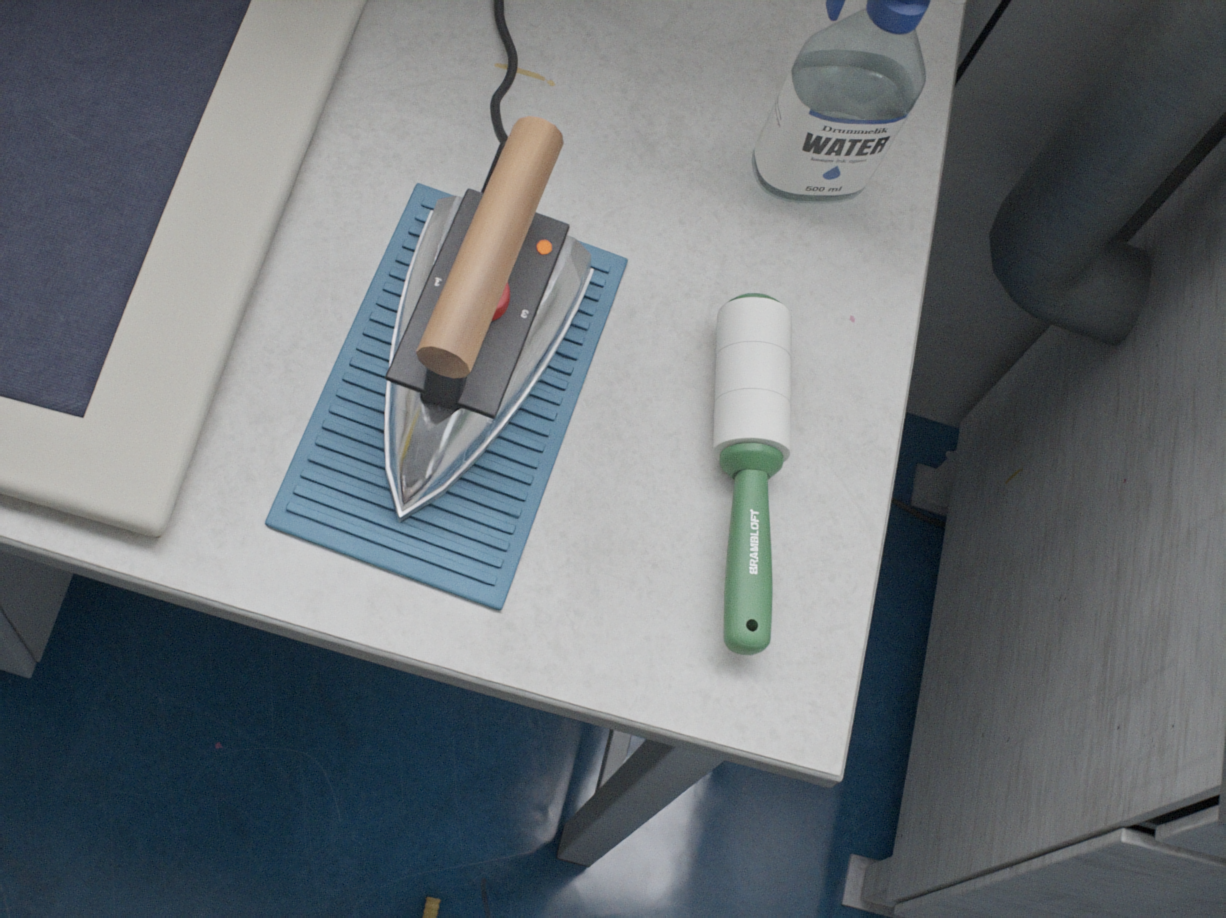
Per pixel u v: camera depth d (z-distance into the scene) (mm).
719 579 918
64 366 864
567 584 898
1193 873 1125
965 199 1506
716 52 1076
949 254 1598
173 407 868
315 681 1649
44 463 840
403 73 1017
